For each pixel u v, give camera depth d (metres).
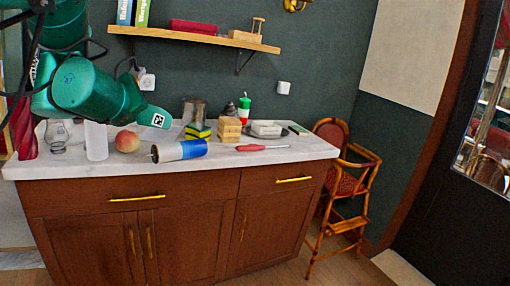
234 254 1.130
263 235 1.186
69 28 0.295
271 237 1.226
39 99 0.353
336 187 1.300
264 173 1.009
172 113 1.139
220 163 0.860
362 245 1.666
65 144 0.691
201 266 1.065
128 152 0.749
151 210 0.815
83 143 0.742
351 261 1.578
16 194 1.389
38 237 0.625
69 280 0.745
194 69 1.108
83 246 0.732
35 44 0.182
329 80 1.545
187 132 0.951
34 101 0.352
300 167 1.102
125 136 0.718
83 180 0.653
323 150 1.122
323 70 1.488
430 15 1.184
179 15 0.974
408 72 1.358
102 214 0.725
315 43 1.379
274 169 1.027
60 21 0.265
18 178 0.525
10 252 0.972
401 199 1.428
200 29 0.864
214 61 1.140
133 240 0.780
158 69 1.026
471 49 1.189
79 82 0.343
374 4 1.481
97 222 0.725
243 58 1.206
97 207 0.707
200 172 0.857
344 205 1.851
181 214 0.887
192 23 0.842
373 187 1.616
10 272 0.874
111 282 0.850
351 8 1.402
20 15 0.150
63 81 0.342
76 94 0.340
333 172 1.582
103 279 0.825
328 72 1.515
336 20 1.385
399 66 1.410
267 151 0.993
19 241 1.064
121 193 0.735
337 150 1.160
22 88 0.207
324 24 1.355
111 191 0.714
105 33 0.852
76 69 0.345
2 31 0.602
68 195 0.641
